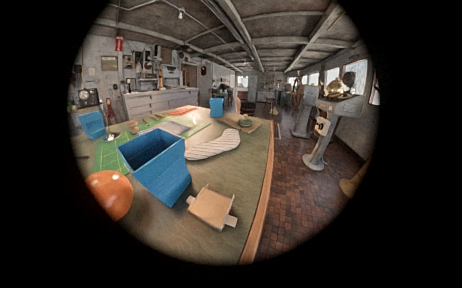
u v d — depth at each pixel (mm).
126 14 598
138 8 600
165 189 88
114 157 138
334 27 640
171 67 2280
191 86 3899
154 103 1379
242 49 2587
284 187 682
